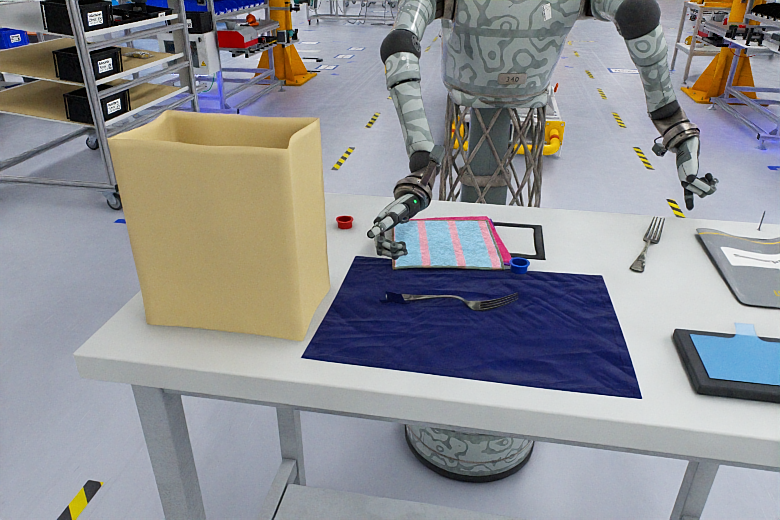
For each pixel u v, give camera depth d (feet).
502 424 2.241
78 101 10.406
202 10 15.663
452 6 3.881
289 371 2.374
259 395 2.392
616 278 3.052
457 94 4.361
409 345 2.527
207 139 2.689
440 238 3.391
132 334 2.594
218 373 2.376
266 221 2.330
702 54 21.167
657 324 2.682
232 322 2.596
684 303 2.841
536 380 2.327
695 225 3.636
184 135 2.704
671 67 23.352
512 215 3.758
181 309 2.619
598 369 2.390
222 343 2.539
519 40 3.857
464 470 5.487
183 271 2.536
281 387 2.351
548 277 3.051
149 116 11.751
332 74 23.033
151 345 2.523
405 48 3.357
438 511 4.543
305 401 2.364
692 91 20.269
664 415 2.162
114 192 11.013
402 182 3.193
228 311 2.579
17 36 17.738
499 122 4.792
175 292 2.588
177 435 2.861
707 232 3.449
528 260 3.221
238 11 17.002
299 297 2.479
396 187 3.300
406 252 3.011
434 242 3.342
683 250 3.336
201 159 2.232
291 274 2.413
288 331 2.549
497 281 3.012
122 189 2.365
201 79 20.682
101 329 2.626
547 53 3.980
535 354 2.475
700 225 3.637
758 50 14.050
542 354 2.476
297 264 2.411
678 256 3.271
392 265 3.130
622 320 2.709
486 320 2.698
